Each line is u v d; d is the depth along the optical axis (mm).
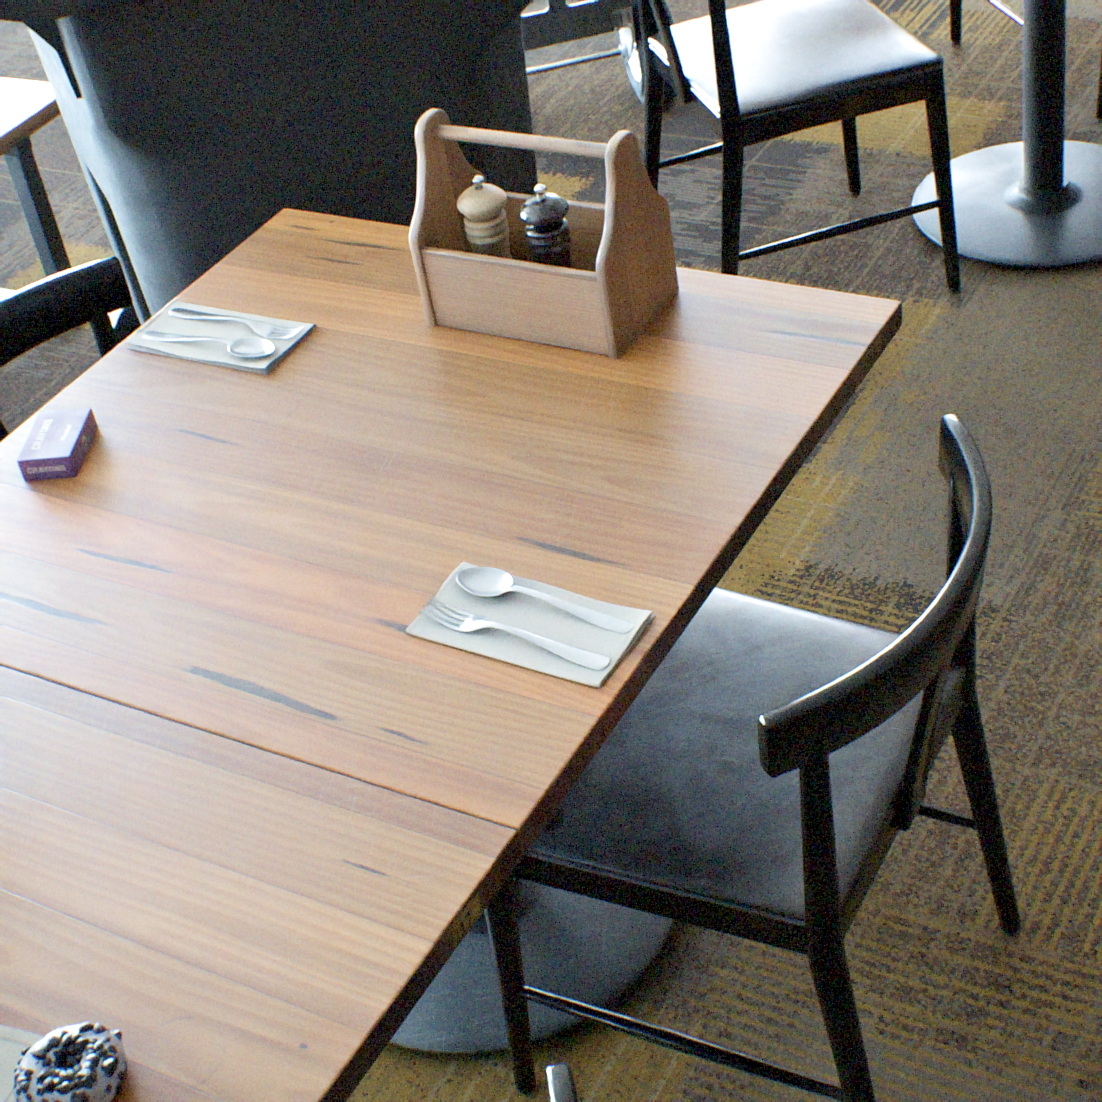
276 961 1472
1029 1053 2168
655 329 2124
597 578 1790
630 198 2033
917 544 2921
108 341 2480
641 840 1892
